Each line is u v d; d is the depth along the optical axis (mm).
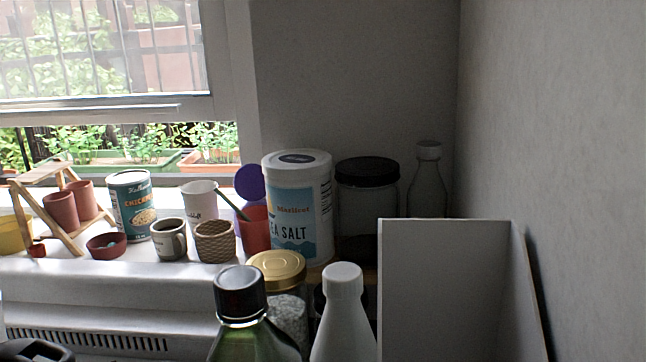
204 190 825
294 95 607
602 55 184
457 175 571
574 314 212
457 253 306
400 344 337
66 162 831
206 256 716
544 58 254
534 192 273
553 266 241
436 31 556
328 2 560
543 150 257
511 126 323
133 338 657
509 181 329
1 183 1209
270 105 615
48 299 693
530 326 252
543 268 256
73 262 711
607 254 180
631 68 161
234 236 736
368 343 378
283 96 609
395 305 326
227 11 743
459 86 552
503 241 299
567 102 222
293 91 605
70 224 777
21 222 760
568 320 219
